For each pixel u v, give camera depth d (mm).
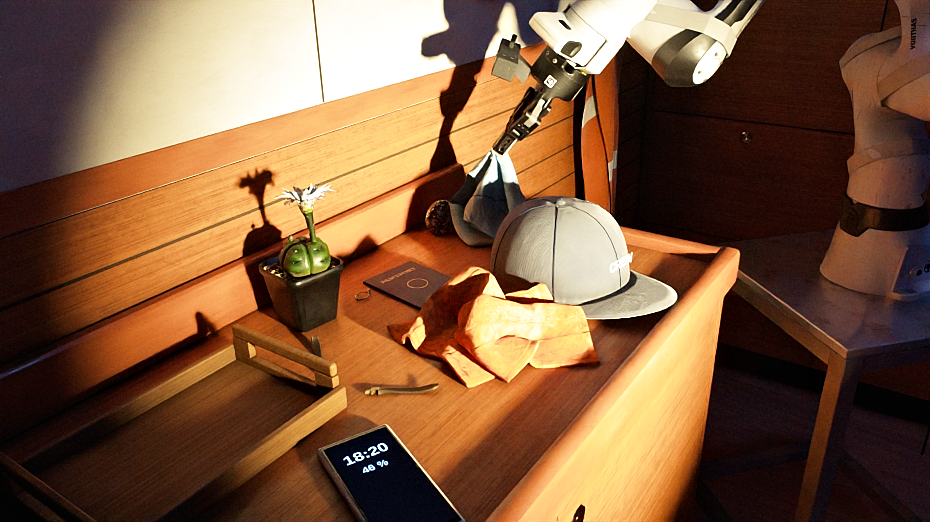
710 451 1802
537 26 943
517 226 931
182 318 833
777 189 1830
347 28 978
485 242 1088
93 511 605
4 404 686
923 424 1880
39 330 720
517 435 692
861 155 1125
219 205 868
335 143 1007
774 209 1852
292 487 634
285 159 938
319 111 967
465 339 787
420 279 989
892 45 1070
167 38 765
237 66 846
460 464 657
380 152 1091
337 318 906
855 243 1160
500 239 955
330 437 695
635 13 941
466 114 1258
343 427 709
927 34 993
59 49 678
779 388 2036
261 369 790
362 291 962
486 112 1309
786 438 1841
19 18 644
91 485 633
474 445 680
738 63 1776
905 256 1123
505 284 944
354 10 982
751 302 1226
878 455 1776
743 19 965
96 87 714
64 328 741
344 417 723
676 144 1938
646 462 903
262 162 908
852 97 1142
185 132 808
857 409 1943
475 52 1239
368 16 1006
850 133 1701
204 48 804
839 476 1713
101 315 772
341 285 988
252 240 922
